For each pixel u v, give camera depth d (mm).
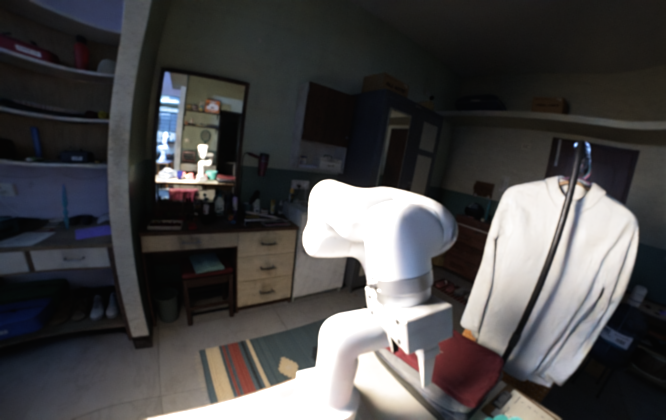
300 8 1728
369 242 276
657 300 1545
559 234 595
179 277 1822
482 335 864
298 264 1982
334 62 2081
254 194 1904
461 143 3383
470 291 2785
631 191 1718
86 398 786
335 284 2310
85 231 1058
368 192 355
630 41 1345
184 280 1426
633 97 1628
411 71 2663
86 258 974
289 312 1929
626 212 484
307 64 1944
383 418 485
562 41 1614
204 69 1501
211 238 1501
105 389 852
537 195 717
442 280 2936
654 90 1522
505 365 769
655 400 1193
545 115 2031
